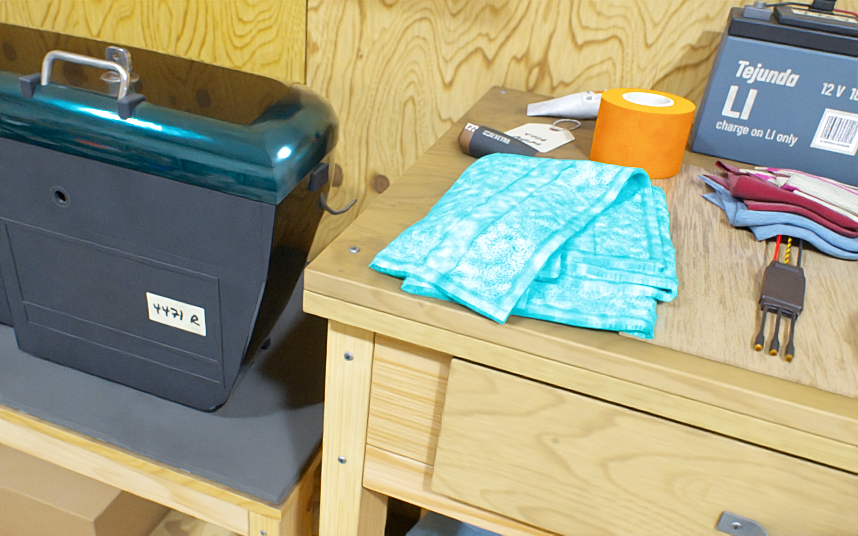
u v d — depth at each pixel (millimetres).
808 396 406
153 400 835
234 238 670
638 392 429
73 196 711
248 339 742
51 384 840
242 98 700
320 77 1002
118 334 788
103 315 782
